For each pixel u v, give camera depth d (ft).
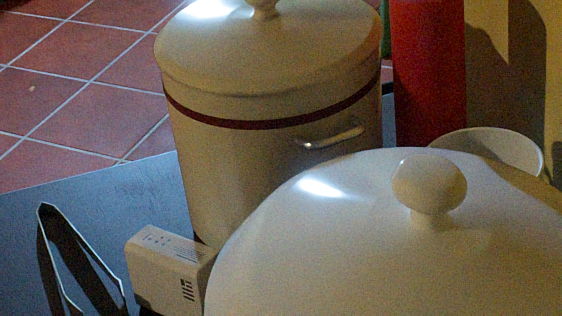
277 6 2.692
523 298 1.599
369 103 2.583
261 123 2.466
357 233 1.773
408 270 1.664
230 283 1.855
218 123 2.503
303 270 1.760
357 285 1.680
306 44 2.526
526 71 2.557
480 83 2.834
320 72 2.441
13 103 9.728
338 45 2.519
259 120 2.463
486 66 2.775
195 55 2.560
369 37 2.555
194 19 2.727
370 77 2.563
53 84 9.968
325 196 1.930
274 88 2.420
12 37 10.985
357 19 2.628
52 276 2.736
